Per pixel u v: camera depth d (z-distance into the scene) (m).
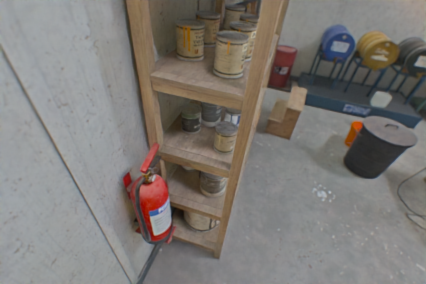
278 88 3.656
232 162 0.877
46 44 0.449
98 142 0.675
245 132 0.765
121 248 0.990
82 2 0.502
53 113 0.495
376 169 2.153
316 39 3.531
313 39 3.543
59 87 0.502
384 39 2.832
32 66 0.427
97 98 0.624
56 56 0.476
